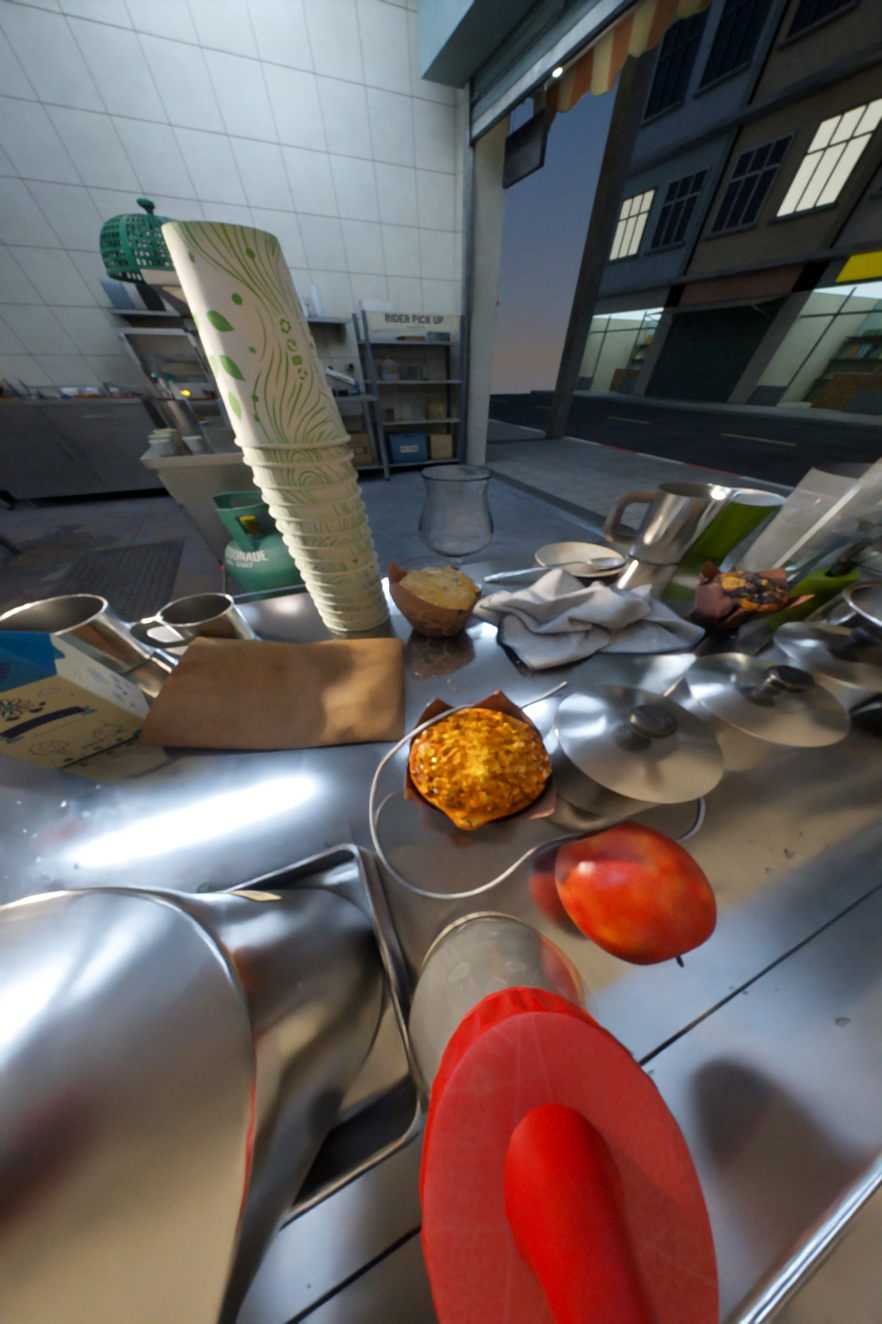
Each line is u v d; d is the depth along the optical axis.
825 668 0.252
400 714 0.297
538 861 0.214
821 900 0.199
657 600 0.445
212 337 0.188
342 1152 0.122
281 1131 0.068
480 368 3.346
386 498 3.180
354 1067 0.120
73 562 2.131
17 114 1.853
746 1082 0.122
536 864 0.212
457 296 3.058
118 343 2.591
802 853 0.218
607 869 0.159
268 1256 0.119
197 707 0.272
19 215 2.072
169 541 2.397
